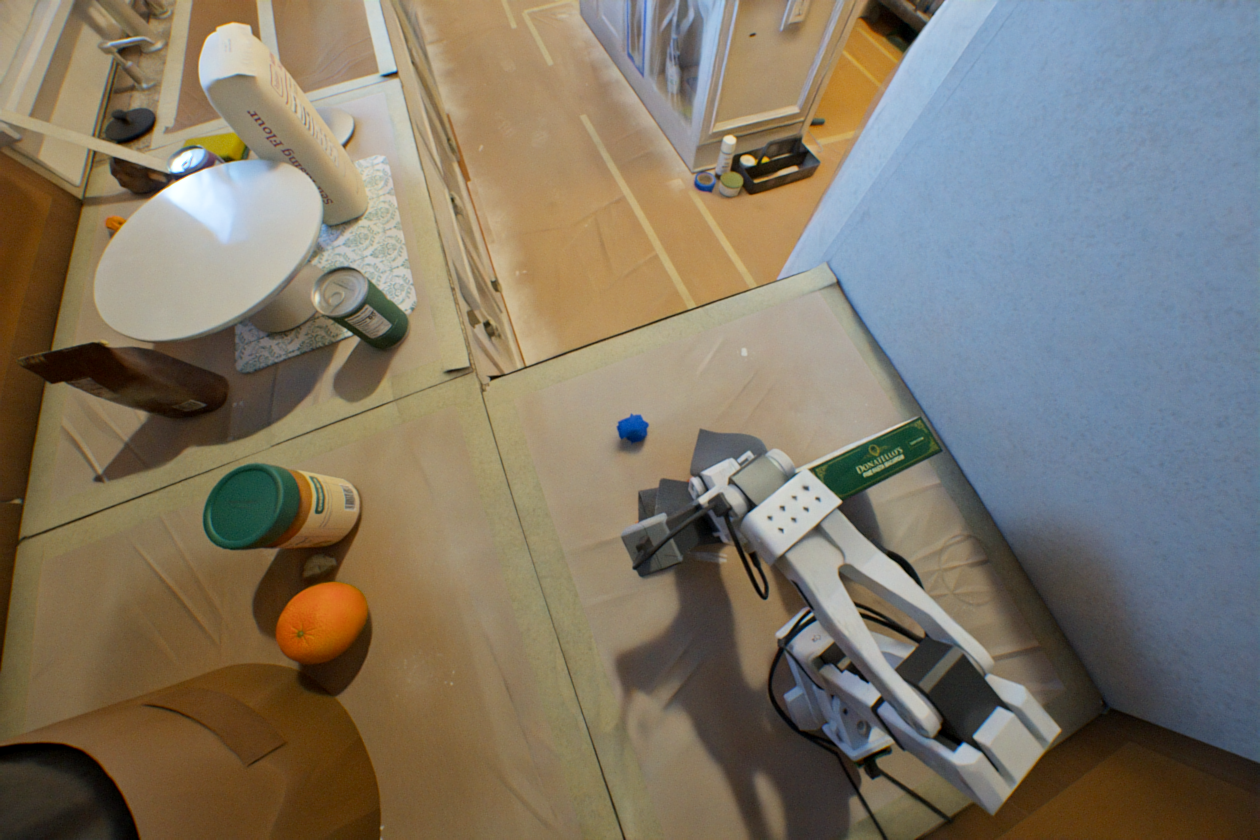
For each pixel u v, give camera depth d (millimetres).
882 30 2373
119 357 361
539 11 2425
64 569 401
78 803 195
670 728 356
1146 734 316
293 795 269
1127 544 304
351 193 542
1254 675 250
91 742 224
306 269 523
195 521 421
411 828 327
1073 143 253
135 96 713
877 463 314
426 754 347
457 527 422
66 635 378
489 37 2312
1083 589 350
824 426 462
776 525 207
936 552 410
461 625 387
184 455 448
